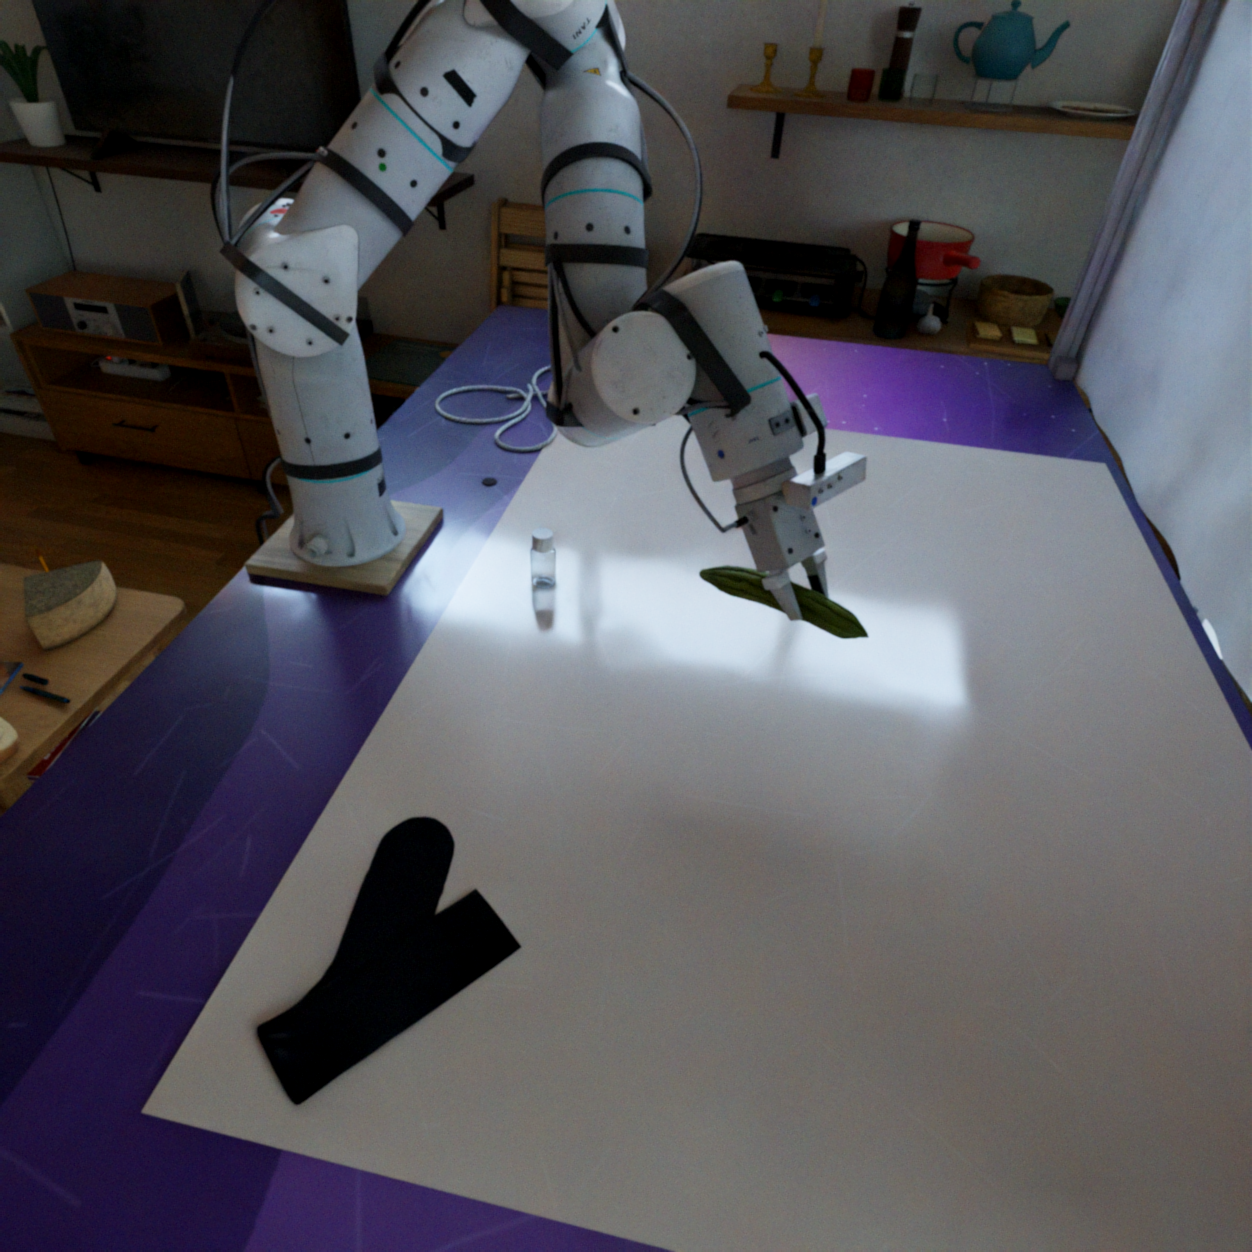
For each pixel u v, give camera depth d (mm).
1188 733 960
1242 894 795
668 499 1319
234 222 2792
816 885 785
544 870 787
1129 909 778
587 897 766
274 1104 622
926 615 1113
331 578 1103
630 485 1349
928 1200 590
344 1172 591
